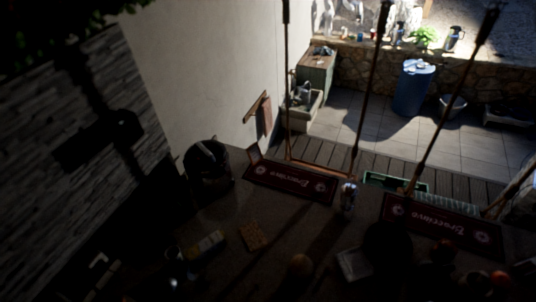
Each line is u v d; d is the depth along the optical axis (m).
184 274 1.488
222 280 1.450
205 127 2.039
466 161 3.028
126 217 1.520
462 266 1.395
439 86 3.587
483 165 2.969
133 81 1.319
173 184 1.692
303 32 3.574
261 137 3.125
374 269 1.416
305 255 1.411
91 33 1.076
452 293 1.312
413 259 1.442
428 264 1.345
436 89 3.619
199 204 1.805
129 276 1.503
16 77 0.896
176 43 1.555
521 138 3.199
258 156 2.013
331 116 3.763
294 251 1.531
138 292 1.439
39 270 1.123
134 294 1.433
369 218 1.633
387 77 3.811
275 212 1.717
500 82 3.242
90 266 1.327
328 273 1.431
